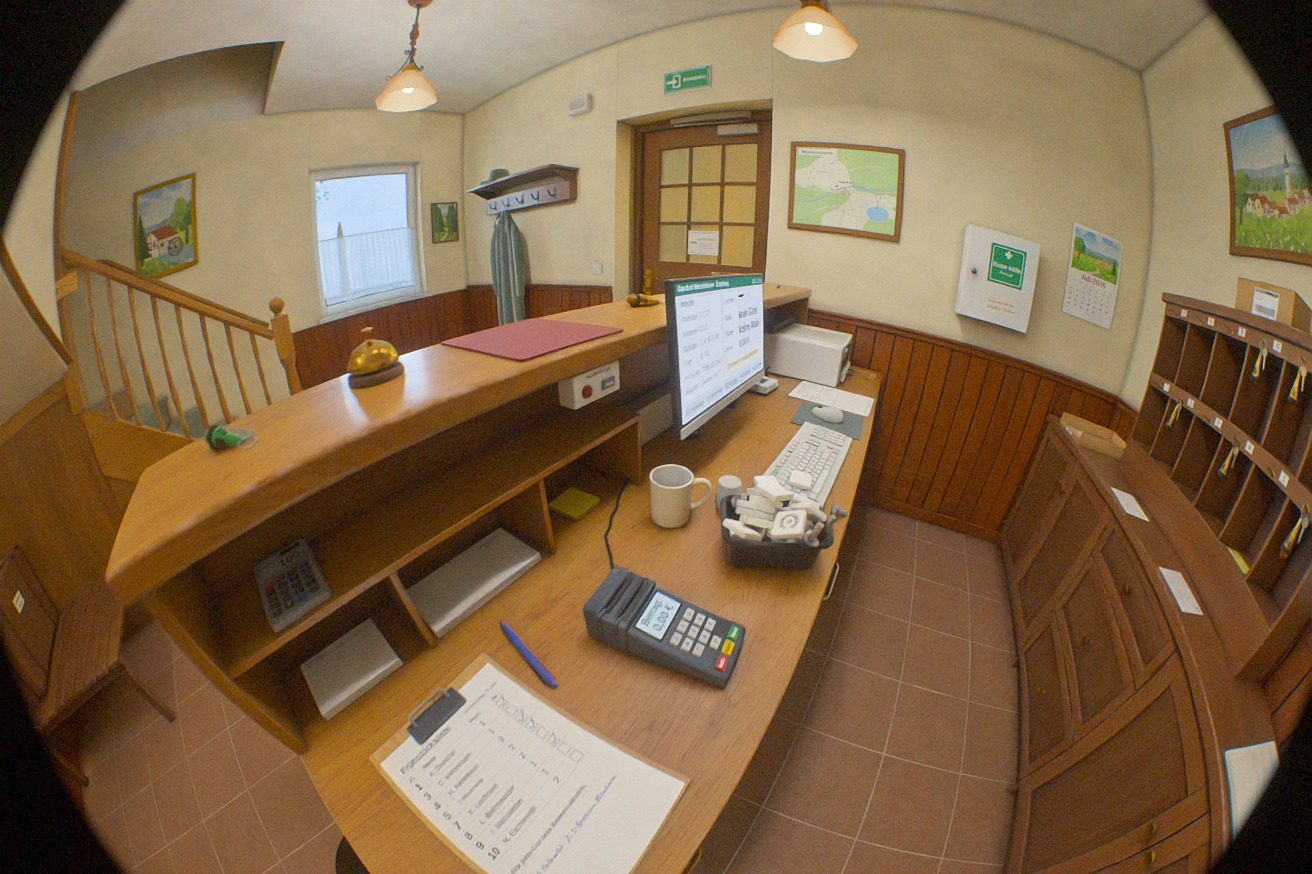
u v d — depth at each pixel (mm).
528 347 540
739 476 883
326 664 362
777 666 458
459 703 371
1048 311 1155
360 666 378
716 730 380
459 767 302
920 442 1740
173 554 138
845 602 1425
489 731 352
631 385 978
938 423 1654
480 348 544
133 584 94
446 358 516
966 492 1670
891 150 1274
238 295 1516
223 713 573
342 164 1836
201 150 799
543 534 630
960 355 1480
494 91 2156
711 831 693
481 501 500
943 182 1222
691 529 718
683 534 705
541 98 2074
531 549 631
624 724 386
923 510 1841
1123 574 535
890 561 1616
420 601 501
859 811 686
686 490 685
